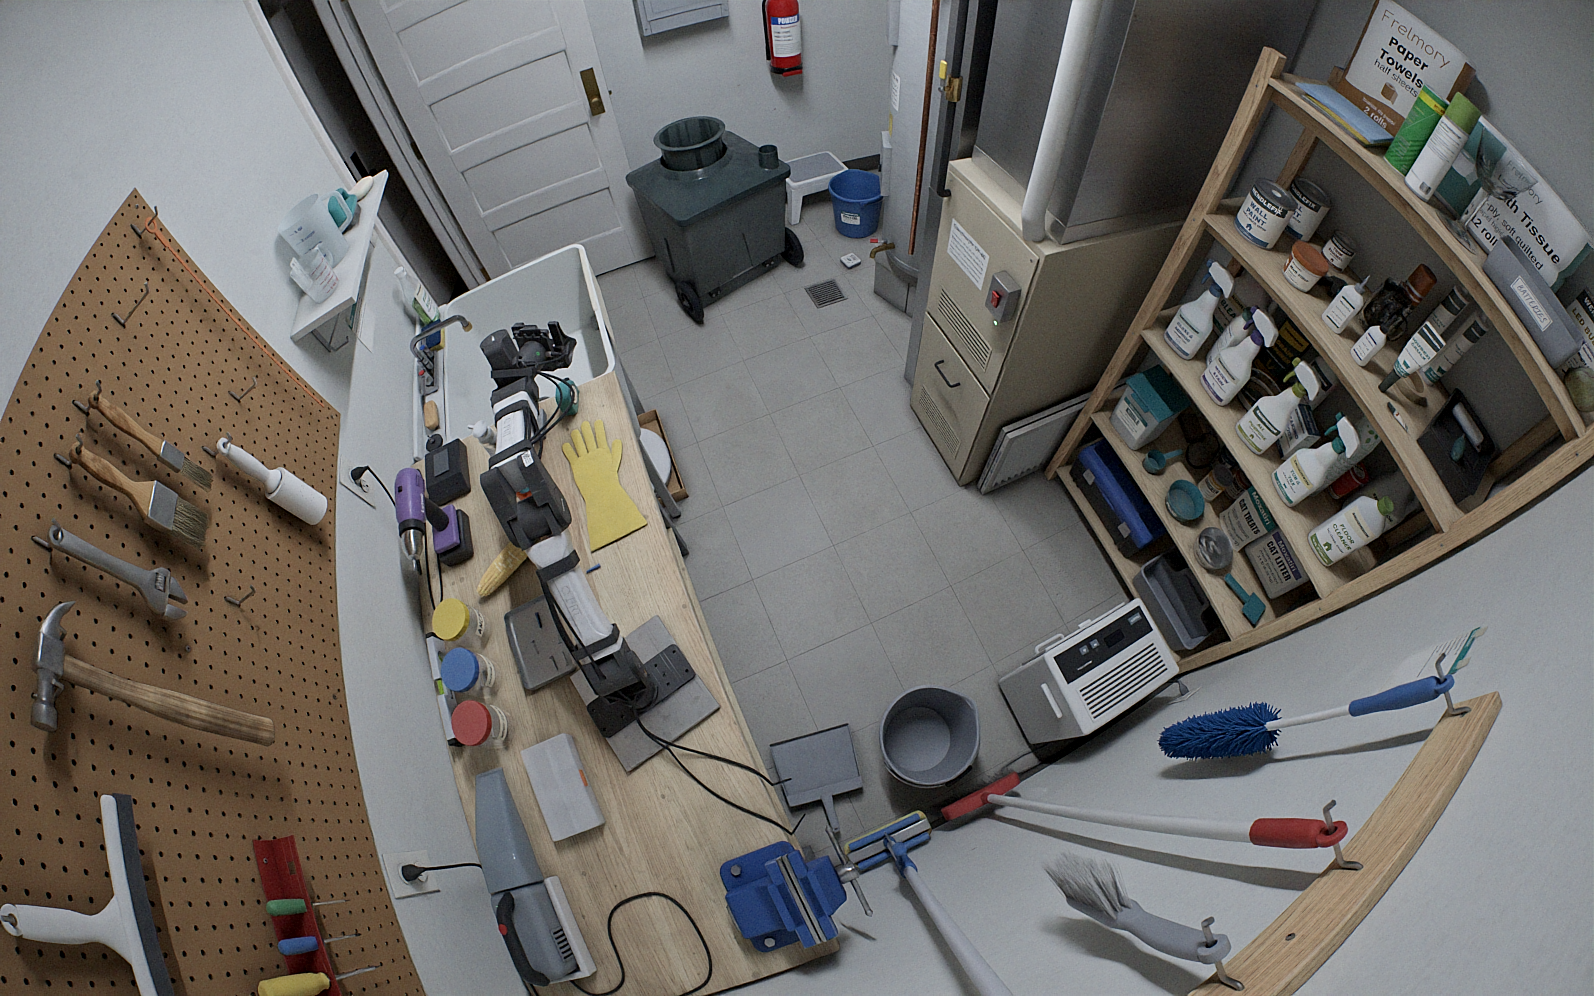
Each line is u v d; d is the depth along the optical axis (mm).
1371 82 560
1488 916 111
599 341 1763
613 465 1134
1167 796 739
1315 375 929
